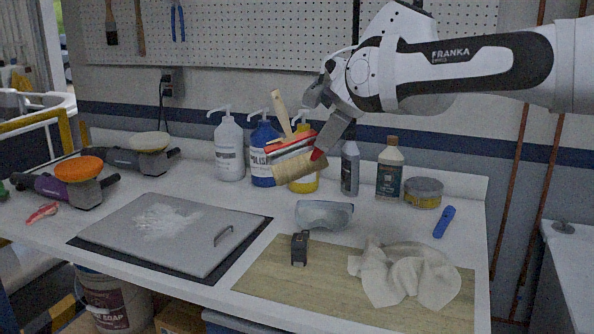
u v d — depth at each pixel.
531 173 1.205
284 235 1.088
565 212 1.202
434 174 1.296
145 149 1.394
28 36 6.379
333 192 1.341
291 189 1.345
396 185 1.238
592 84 0.373
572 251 1.117
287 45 1.339
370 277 0.889
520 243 1.290
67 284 4.061
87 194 1.196
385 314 0.797
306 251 0.944
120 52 1.608
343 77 0.658
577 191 1.168
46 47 6.308
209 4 1.391
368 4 1.199
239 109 1.515
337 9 1.239
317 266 0.956
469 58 0.426
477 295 0.843
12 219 1.165
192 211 1.180
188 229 1.084
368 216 1.186
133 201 1.240
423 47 0.464
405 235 1.083
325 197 1.307
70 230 1.110
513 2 1.068
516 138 1.188
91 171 1.167
